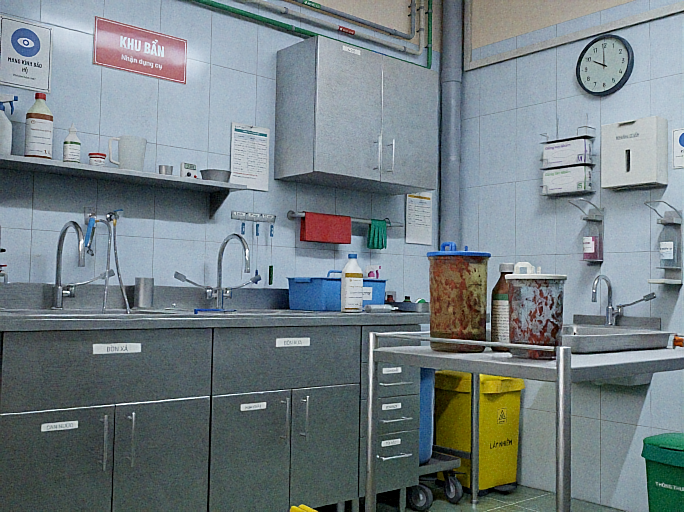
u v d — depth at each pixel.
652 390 3.378
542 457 3.799
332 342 2.949
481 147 4.198
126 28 3.076
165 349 2.479
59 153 2.887
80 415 2.287
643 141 3.352
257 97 3.499
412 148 3.711
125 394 2.383
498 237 4.077
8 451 2.148
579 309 3.679
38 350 2.211
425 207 4.216
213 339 2.601
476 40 4.265
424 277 4.208
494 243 4.096
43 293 2.815
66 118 2.908
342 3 3.864
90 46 2.979
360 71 3.495
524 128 3.981
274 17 3.576
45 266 2.840
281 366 2.785
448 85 4.237
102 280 2.985
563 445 1.273
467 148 4.275
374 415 1.629
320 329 2.911
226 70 3.391
